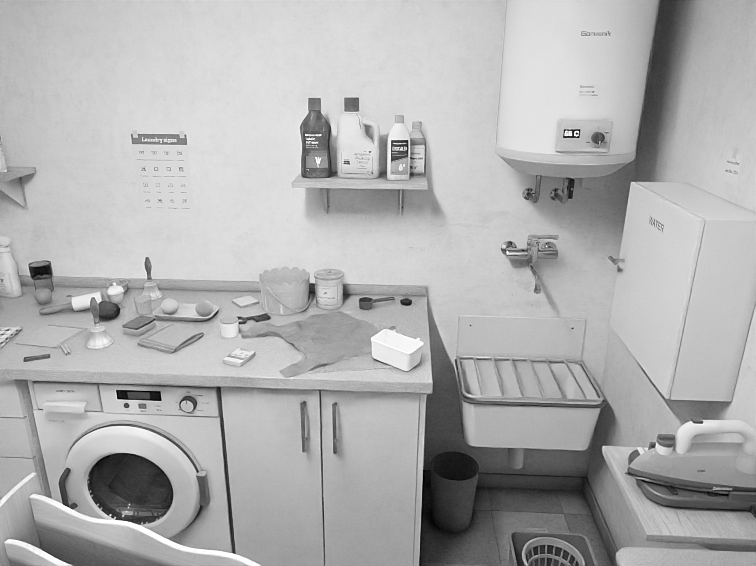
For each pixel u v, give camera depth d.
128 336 2.023
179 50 2.138
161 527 1.989
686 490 1.296
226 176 2.284
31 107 2.236
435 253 2.342
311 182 2.053
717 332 1.443
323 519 2.148
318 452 1.882
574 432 2.190
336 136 2.101
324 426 1.848
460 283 2.378
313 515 1.968
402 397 1.798
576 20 1.632
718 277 1.397
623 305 1.816
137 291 2.416
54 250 2.427
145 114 2.222
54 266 2.451
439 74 2.117
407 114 2.169
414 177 2.154
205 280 2.424
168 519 1.975
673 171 1.871
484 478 2.670
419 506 1.932
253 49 2.123
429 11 2.049
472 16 2.047
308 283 2.232
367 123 2.071
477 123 2.166
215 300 2.331
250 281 2.417
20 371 1.811
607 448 1.487
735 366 1.471
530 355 2.454
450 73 2.113
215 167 2.275
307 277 2.289
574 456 2.622
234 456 1.905
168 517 1.972
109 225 2.378
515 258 2.331
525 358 2.437
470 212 2.279
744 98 1.485
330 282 2.211
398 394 1.795
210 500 1.995
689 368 1.479
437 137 2.191
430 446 2.646
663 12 1.976
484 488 2.680
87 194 2.339
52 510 1.339
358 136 2.072
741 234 1.359
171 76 2.170
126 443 1.882
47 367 1.816
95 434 1.888
